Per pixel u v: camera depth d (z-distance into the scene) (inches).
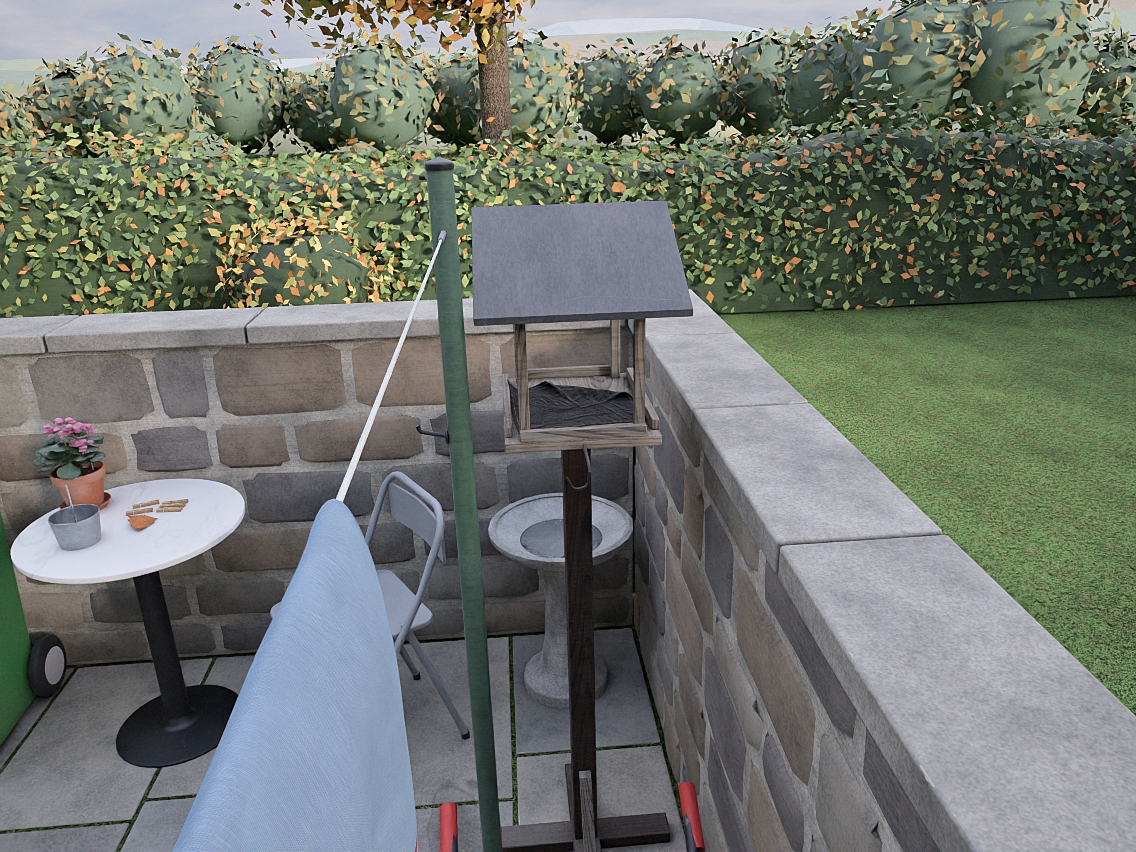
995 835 29.40
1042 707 35.42
